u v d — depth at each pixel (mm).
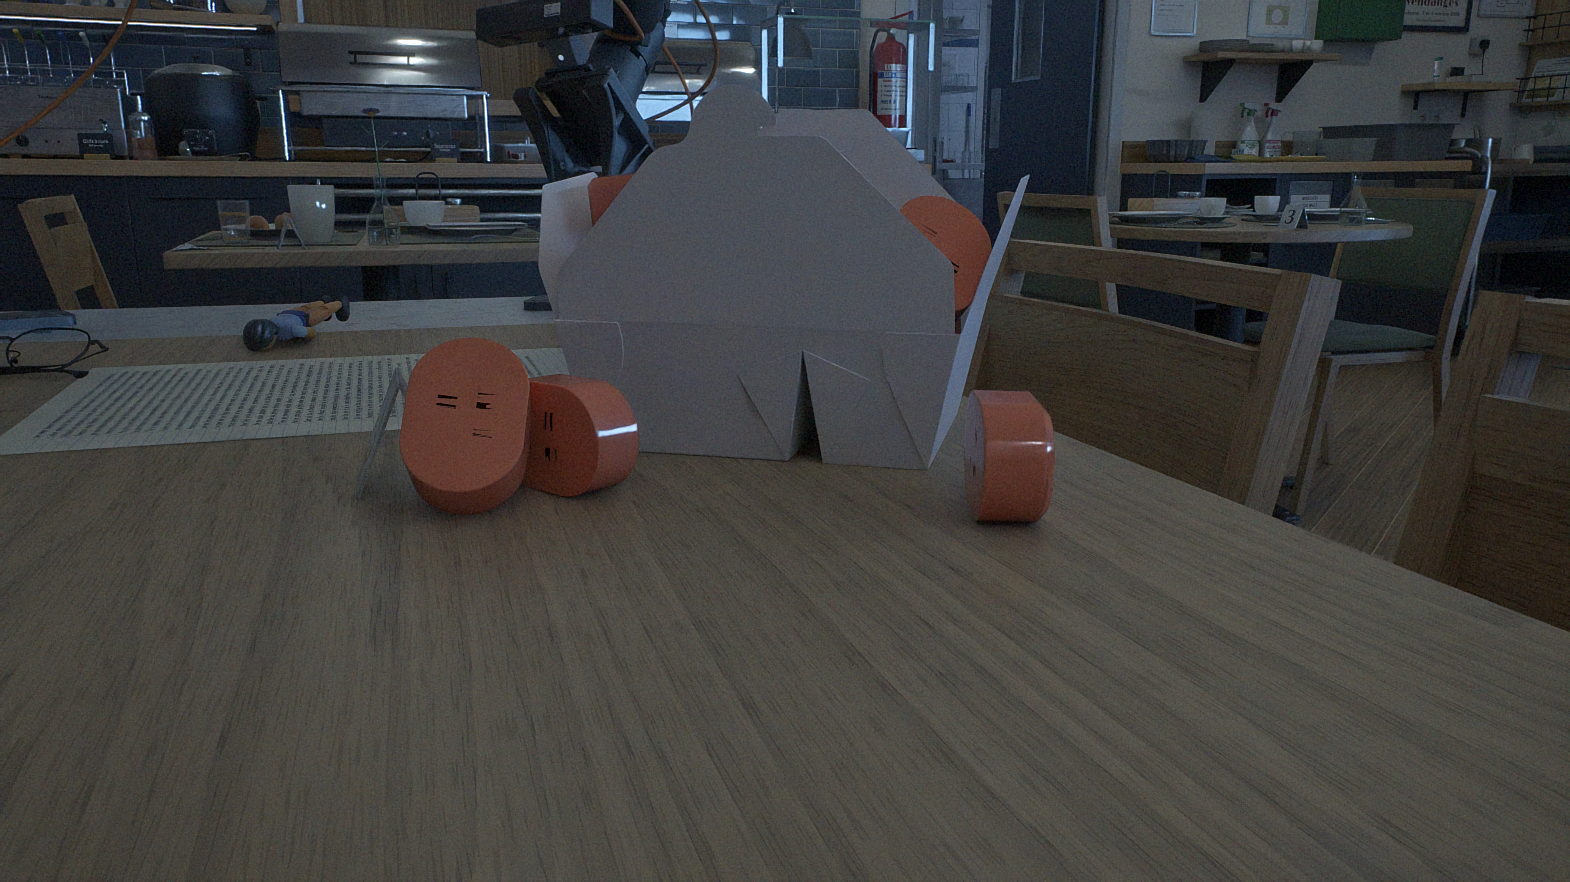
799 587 453
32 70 4099
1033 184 5976
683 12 4728
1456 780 315
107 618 424
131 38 4166
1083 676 375
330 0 4389
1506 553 680
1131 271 1039
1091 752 327
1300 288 820
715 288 620
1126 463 640
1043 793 306
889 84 4894
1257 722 345
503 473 530
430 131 3947
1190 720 346
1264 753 328
